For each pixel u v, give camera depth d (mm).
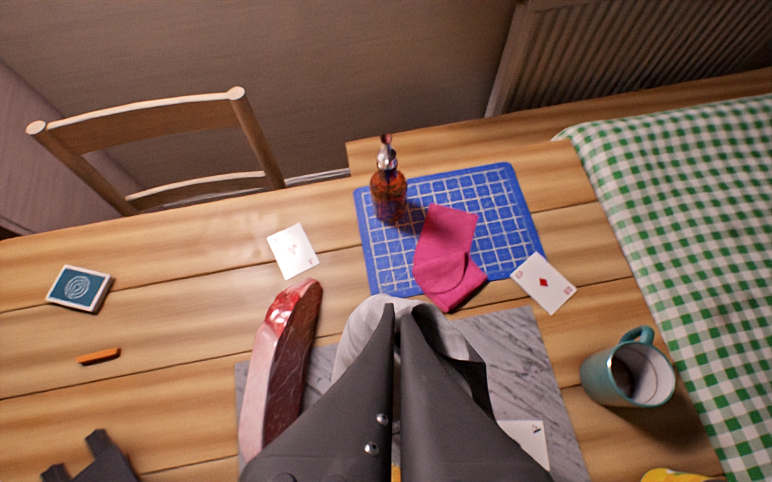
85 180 762
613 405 541
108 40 880
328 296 653
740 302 620
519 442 556
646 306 627
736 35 1110
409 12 953
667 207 688
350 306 645
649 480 520
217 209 725
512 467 67
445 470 66
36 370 624
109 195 810
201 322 644
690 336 595
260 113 1159
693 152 729
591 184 734
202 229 710
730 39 1110
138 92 1017
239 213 720
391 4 926
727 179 706
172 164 1289
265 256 685
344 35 977
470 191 716
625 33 1029
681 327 602
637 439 555
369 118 1264
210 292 663
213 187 882
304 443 72
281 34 944
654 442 553
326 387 596
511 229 684
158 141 1185
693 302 615
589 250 667
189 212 724
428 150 1106
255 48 964
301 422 78
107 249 702
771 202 686
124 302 662
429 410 82
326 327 633
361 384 91
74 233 717
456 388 90
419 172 739
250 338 631
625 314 623
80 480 538
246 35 929
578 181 719
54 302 669
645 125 747
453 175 731
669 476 497
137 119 696
